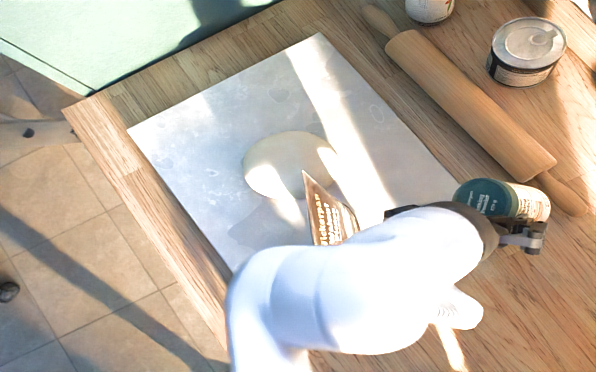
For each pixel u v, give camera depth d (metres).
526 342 0.704
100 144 0.843
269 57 0.813
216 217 0.775
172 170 0.799
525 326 0.708
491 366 0.704
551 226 0.728
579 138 0.745
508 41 0.707
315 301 0.297
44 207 1.838
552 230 0.726
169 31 0.805
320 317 0.296
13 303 1.785
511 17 0.792
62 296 1.767
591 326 0.697
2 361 1.752
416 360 0.718
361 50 0.814
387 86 0.797
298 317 0.302
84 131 0.851
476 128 0.723
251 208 0.771
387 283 0.292
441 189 0.739
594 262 0.711
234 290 0.322
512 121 0.719
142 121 0.822
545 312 0.708
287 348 0.326
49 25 0.689
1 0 0.620
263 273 0.318
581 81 0.760
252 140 0.791
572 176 0.736
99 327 1.729
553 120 0.755
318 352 0.737
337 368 0.730
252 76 0.811
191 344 1.679
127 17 0.737
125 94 0.854
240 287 0.320
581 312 0.702
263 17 0.847
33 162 1.877
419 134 0.777
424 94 0.787
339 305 0.291
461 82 0.731
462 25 0.800
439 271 0.383
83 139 0.849
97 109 0.856
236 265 0.758
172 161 0.801
